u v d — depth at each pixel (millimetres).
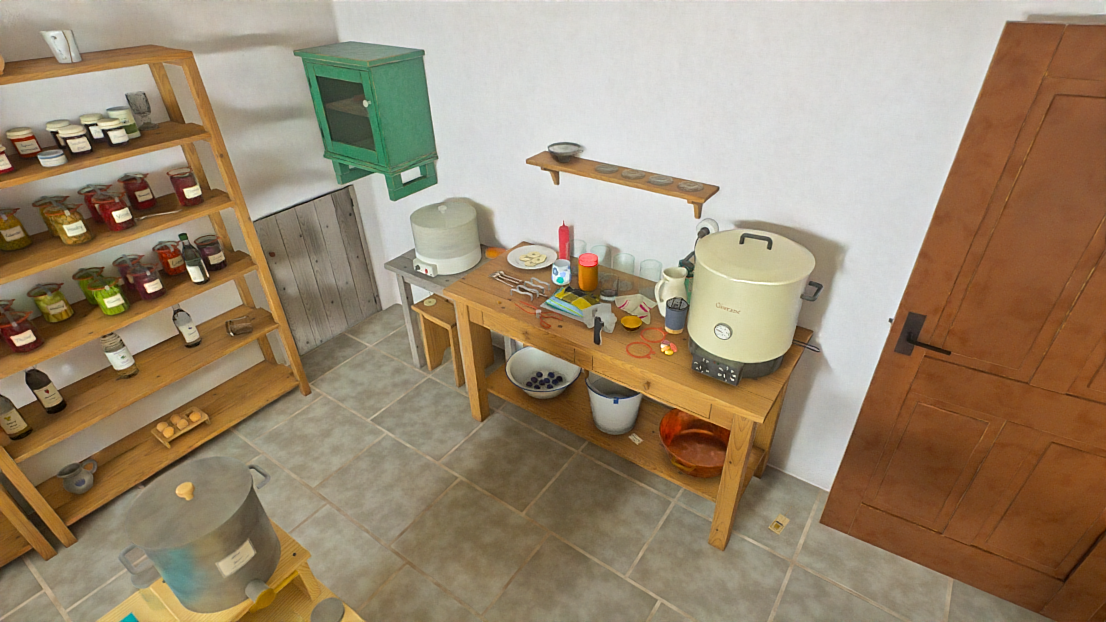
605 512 2482
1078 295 1554
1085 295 1536
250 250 2654
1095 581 1908
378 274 3747
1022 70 1381
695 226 2321
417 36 2712
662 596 2163
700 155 2166
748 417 1865
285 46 2812
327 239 3348
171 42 2423
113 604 2178
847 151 1867
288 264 3190
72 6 2137
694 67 2026
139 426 2798
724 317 1866
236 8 2585
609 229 2584
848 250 2013
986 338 1720
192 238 2731
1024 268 1582
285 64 2839
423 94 2816
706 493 2324
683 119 2139
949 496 2047
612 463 2713
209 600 1161
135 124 2282
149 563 1073
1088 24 1290
